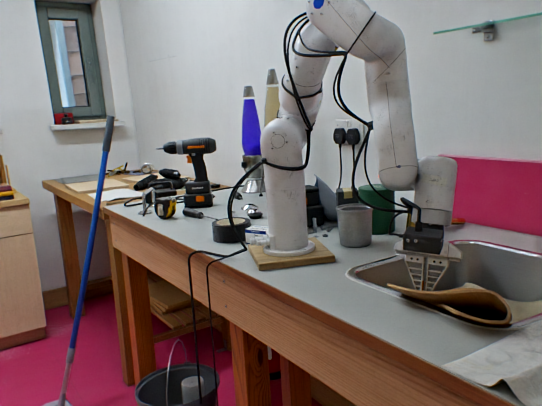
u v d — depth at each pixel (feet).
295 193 4.252
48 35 12.036
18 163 11.480
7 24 11.105
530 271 4.208
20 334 10.441
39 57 11.454
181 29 9.808
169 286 10.405
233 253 4.456
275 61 7.515
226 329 9.477
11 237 9.980
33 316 10.347
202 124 9.719
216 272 4.665
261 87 7.912
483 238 4.672
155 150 11.832
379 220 4.936
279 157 4.170
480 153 5.023
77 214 12.206
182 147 6.558
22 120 11.424
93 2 12.317
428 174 3.599
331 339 3.396
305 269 4.127
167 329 10.589
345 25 3.572
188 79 9.902
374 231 4.964
